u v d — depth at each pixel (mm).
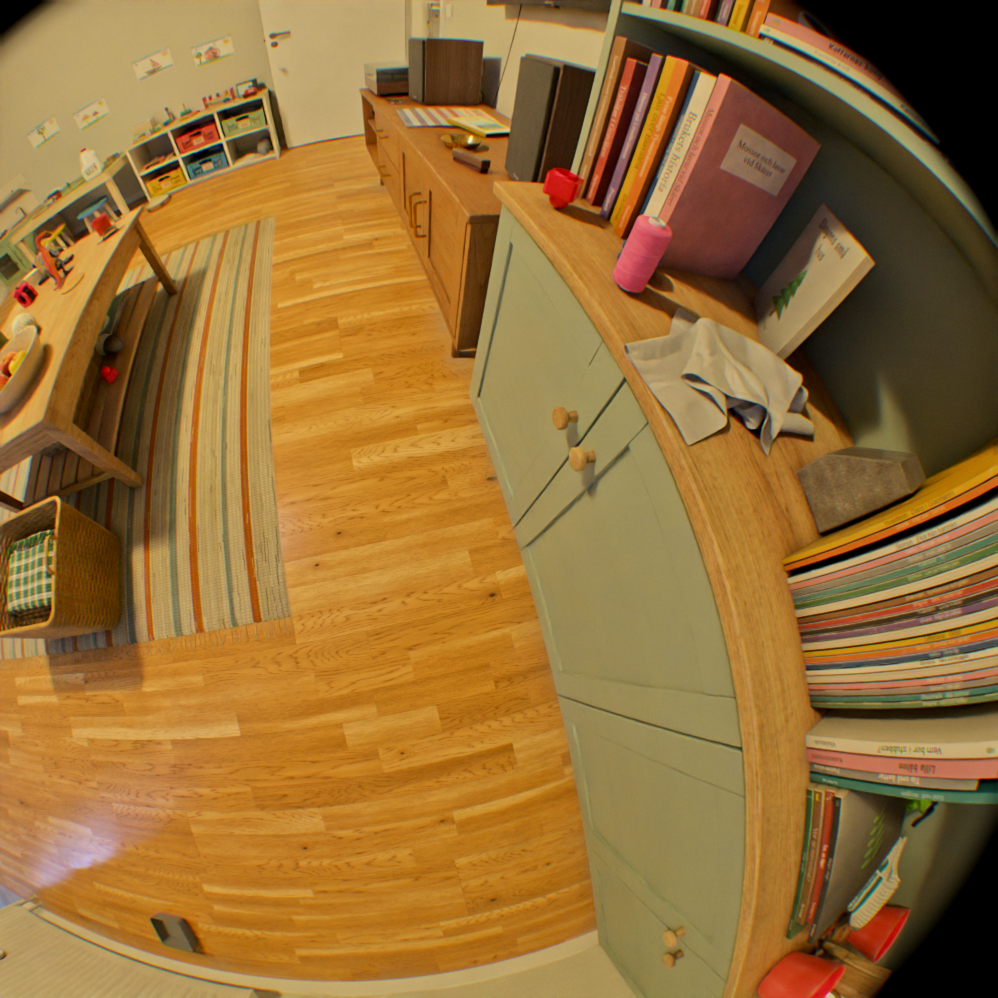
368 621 886
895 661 121
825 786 166
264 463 1001
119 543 932
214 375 1101
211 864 678
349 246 1313
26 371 534
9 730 725
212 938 585
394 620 887
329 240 1334
